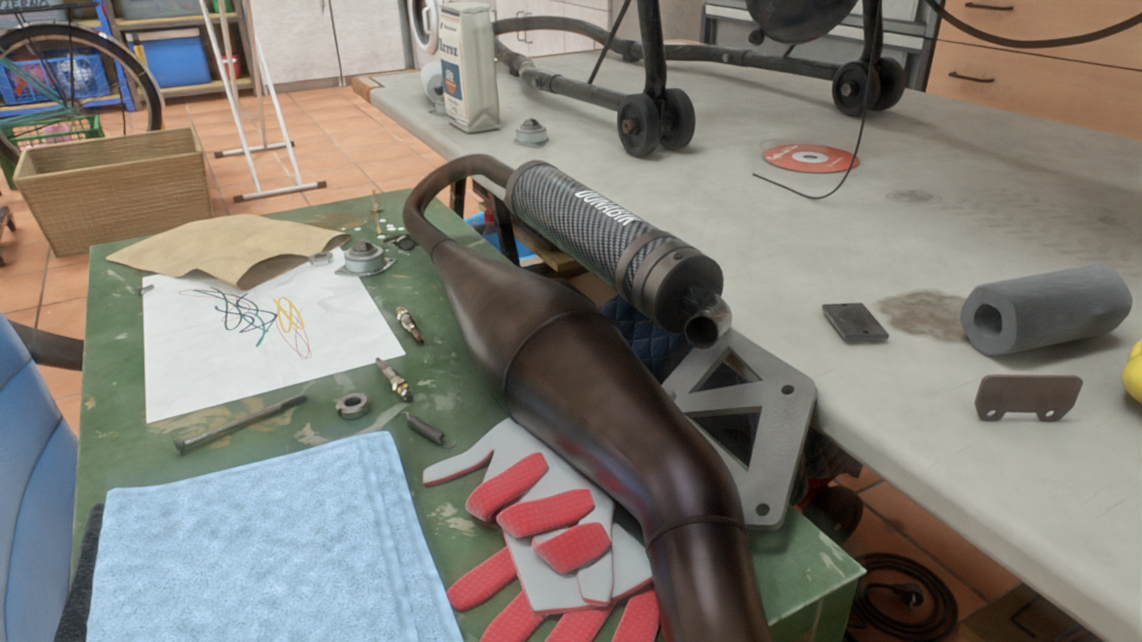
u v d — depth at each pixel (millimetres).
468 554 455
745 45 2535
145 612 394
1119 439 448
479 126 1068
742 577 368
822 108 1167
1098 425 460
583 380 467
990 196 813
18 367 681
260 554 427
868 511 1441
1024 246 696
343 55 4865
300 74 4788
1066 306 507
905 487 446
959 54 1838
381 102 1297
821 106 1179
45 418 711
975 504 408
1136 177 859
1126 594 350
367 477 485
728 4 2525
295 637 379
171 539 439
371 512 458
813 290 625
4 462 637
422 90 1333
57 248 2556
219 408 593
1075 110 1636
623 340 513
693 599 359
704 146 998
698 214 782
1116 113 1567
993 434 454
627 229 565
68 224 2533
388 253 853
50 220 2501
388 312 729
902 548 1357
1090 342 545
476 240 881
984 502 405
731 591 359
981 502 406
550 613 409
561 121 1126
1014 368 517
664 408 447
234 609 394
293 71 4760
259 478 484
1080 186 836
